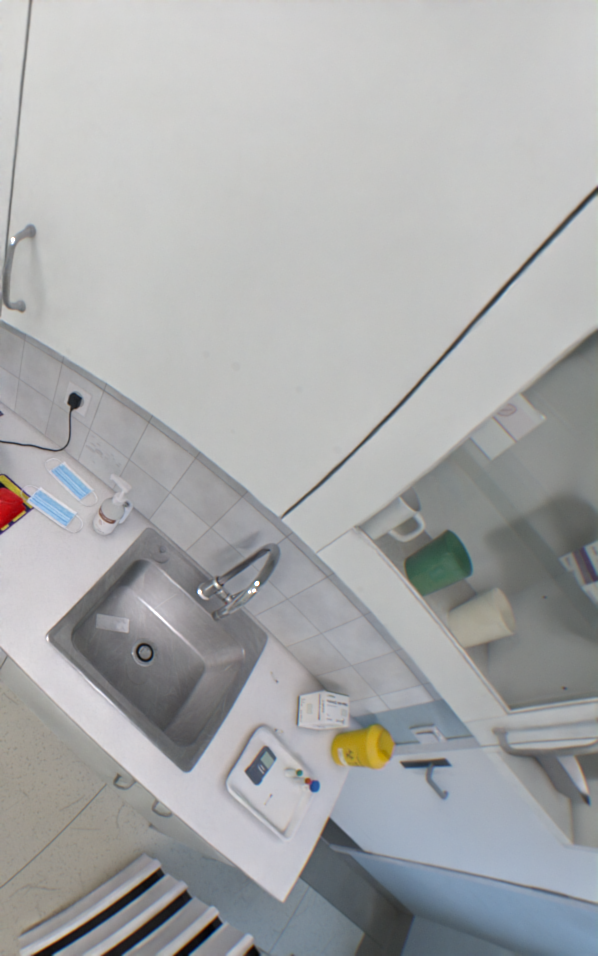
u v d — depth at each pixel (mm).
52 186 360
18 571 954
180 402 439
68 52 213
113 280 399
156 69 184
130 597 1116
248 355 331
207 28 130
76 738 1094
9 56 247
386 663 597
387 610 320
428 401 197
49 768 1419
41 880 1137
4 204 427
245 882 1070
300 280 240
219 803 651
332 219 182
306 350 276
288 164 178
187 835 870
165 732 893
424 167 103
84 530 1036
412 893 691
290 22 94
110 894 987
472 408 163
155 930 778
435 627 264
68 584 945
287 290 256
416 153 101
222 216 256
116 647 1028
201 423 432
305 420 318
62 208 375
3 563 963
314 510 361
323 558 378
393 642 564
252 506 757
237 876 1094
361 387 248
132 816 1301
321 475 333
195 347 376
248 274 277
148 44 168
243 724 757
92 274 414
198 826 623
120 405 905
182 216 285
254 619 918
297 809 615
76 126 281
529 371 111
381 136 111
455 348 155
